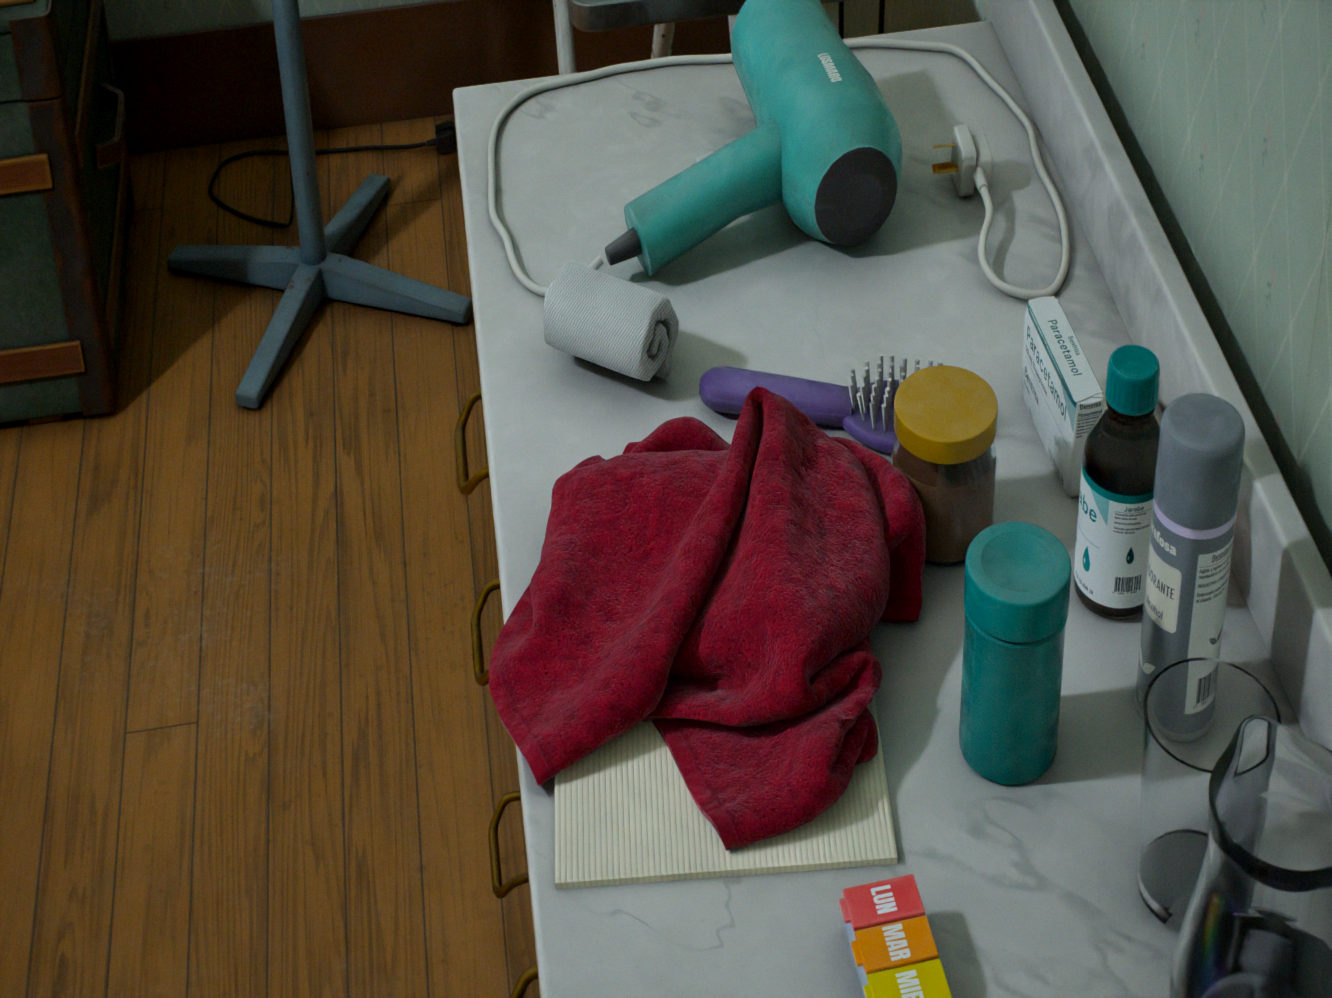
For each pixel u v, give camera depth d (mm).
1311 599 1305
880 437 1521
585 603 1390
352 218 3396
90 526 2987
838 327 1631
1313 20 1335
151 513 3001
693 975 1225
